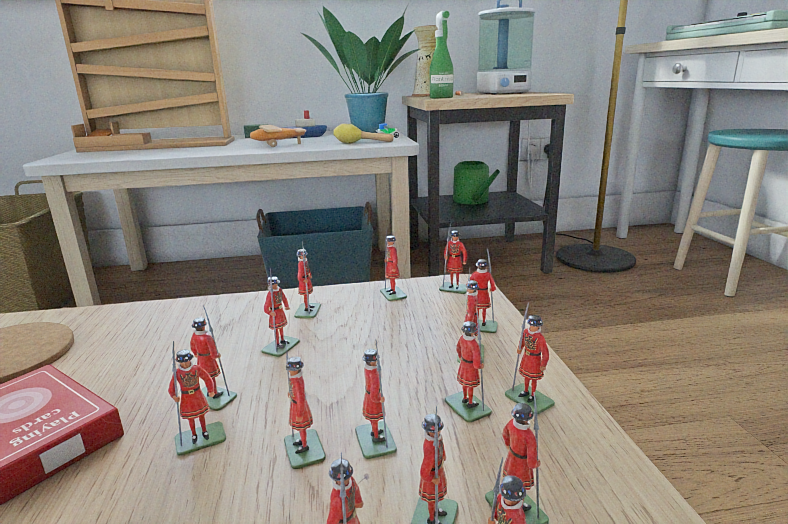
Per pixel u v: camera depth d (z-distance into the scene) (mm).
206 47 1483
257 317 439
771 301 1403
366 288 492
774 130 1464
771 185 1661
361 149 1329
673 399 1004
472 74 1831
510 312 432
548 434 285
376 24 1728
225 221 1873
